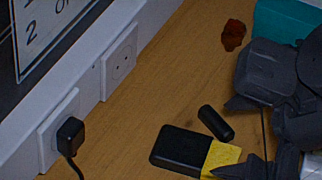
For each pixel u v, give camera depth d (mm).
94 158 1188
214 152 1185
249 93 731
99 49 1109
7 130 1016
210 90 1281
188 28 1364
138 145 1207
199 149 1180
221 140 1212
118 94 1267
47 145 1053
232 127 1237
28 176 1066
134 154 1197
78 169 1125
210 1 1408
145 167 1183
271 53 730
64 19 1036
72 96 1063
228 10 1396
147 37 1238
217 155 1183
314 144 765
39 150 1049
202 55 1327
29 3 941
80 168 1176
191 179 1174
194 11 1390
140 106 1254
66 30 1056
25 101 1046
